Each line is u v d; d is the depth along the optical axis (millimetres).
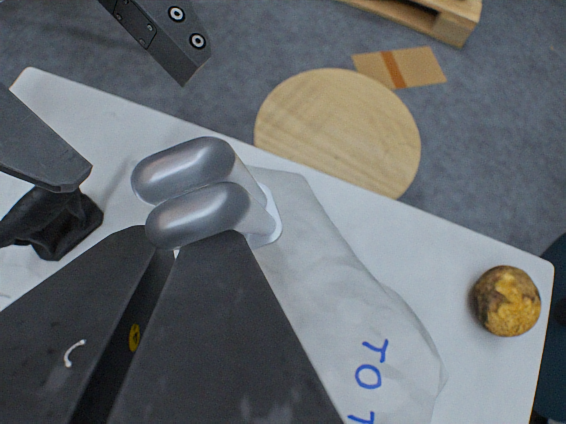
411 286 310
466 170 1194
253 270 80
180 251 86
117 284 74
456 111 1274
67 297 70
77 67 1246
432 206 1143
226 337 62
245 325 65
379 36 1370
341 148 658
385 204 334
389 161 655
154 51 166
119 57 1269
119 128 345
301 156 647
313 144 657
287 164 342
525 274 276
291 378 55
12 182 320
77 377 53
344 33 1364
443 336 297
